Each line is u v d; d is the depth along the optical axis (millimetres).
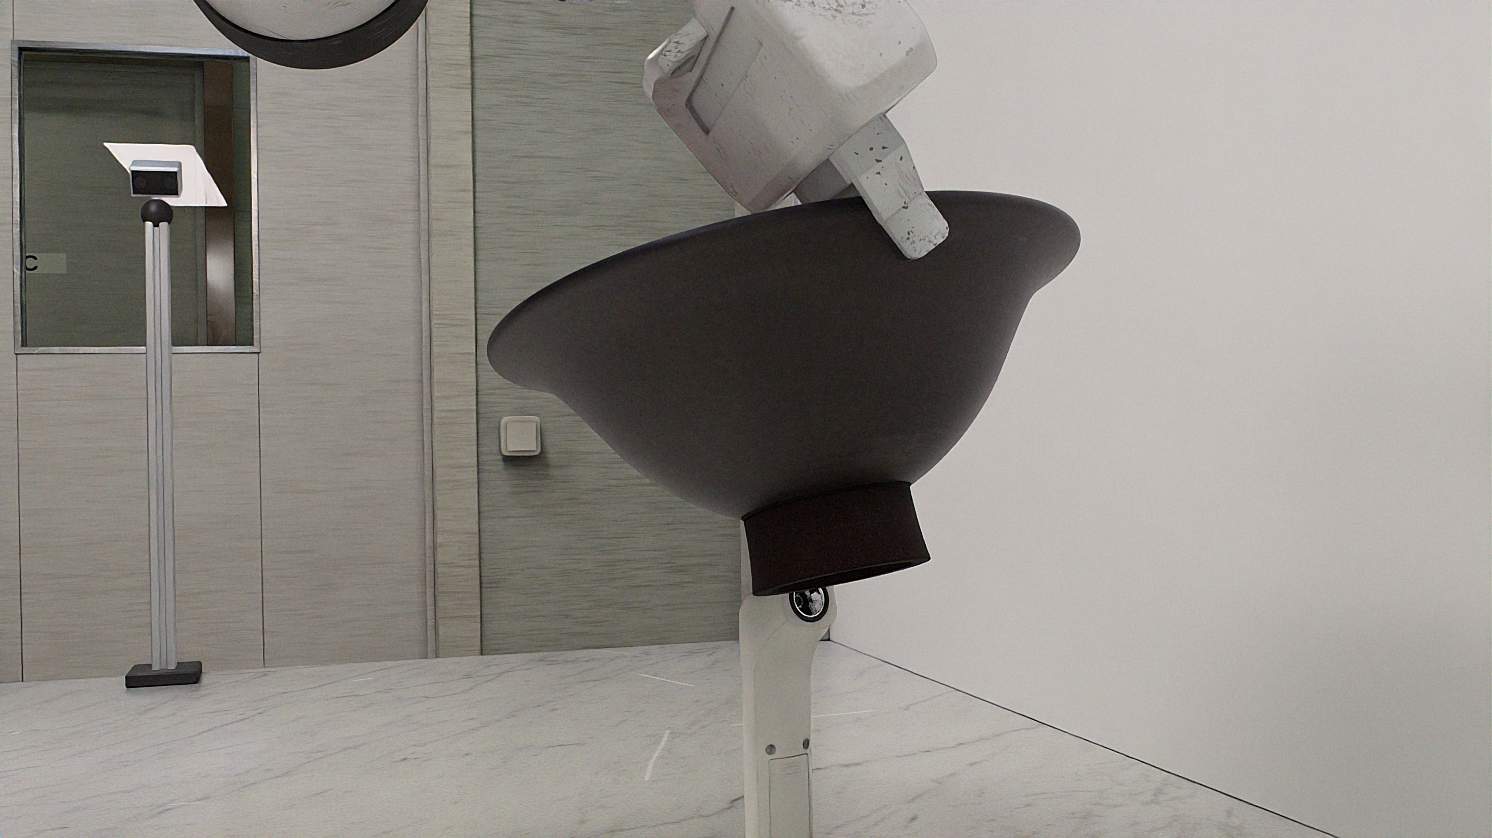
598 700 1172
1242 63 809
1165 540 892
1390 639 704
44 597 2316
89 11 2341
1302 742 769
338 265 2445
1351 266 727
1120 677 945
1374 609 715
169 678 1273
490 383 2436
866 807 825
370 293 2459
